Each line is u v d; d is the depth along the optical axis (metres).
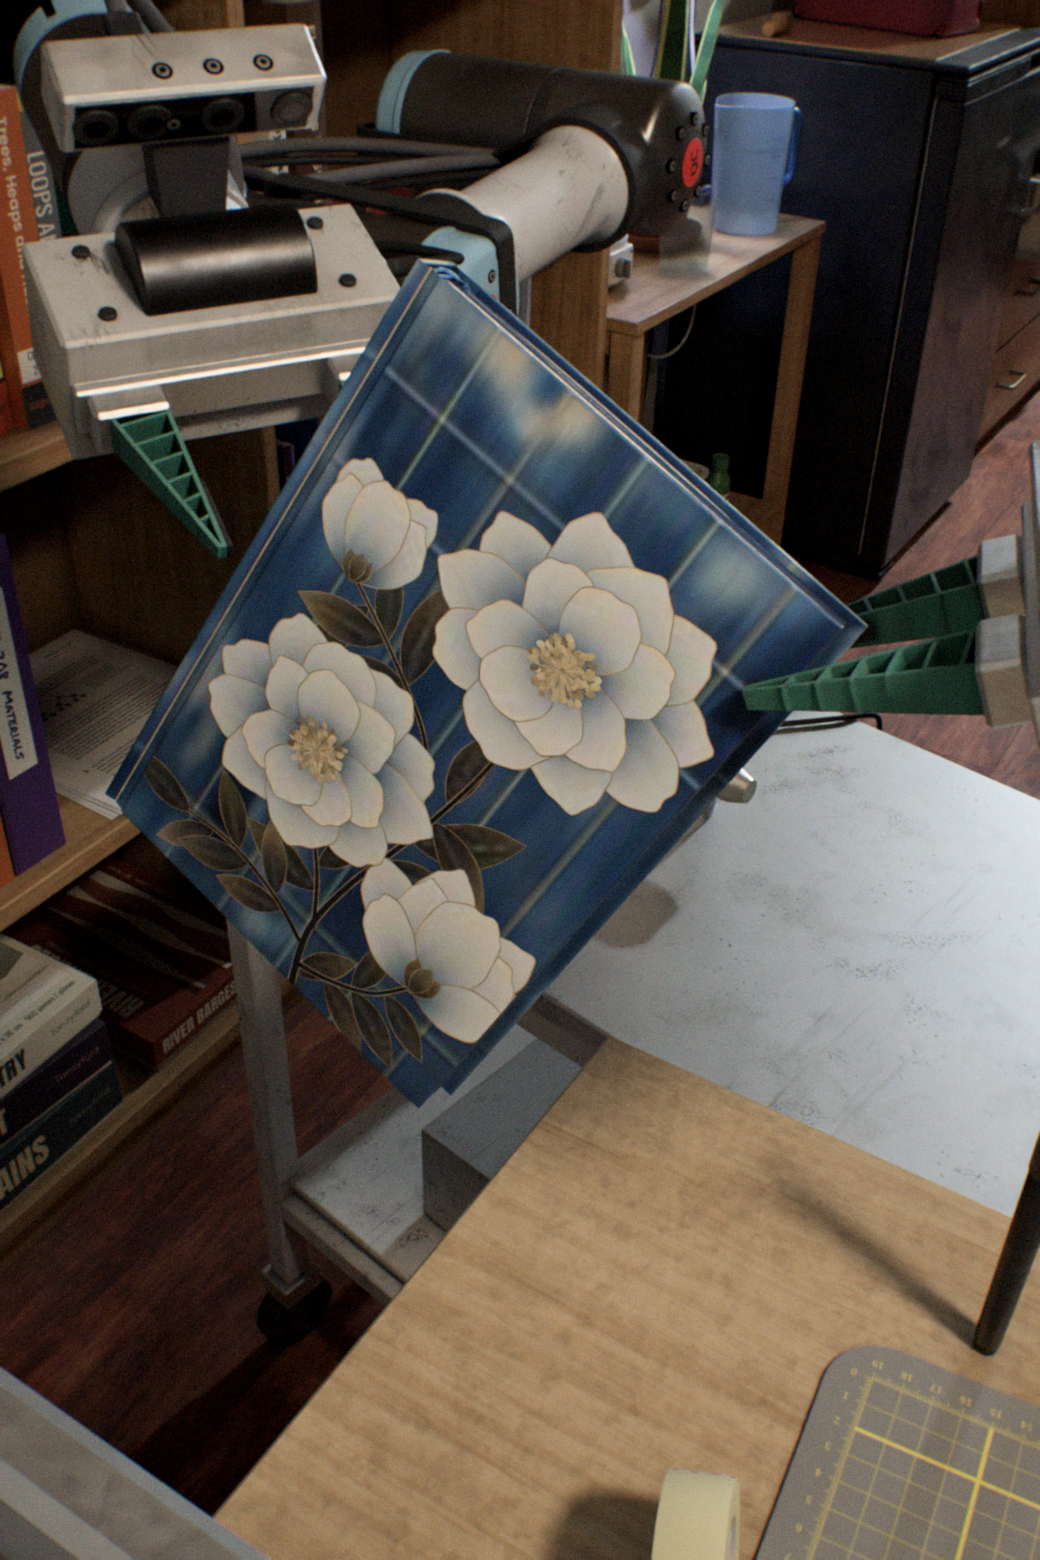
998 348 2.824
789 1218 0.541
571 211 0.682
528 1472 0.459
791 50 2.176
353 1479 0.455
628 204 0.716
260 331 0.504
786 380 2.310
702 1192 0.551
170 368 0.500
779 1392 0.483
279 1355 1.309
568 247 0.697
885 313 2.295
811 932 0.859
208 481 1.358
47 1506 0.056
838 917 0.870
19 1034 1.305
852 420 2.413
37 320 0.508
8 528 1.443
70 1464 0.057
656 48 2.152
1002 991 0.821
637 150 0.709
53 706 1.439
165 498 0.480
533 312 1.767
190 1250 1.399
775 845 0.927
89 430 0.500
